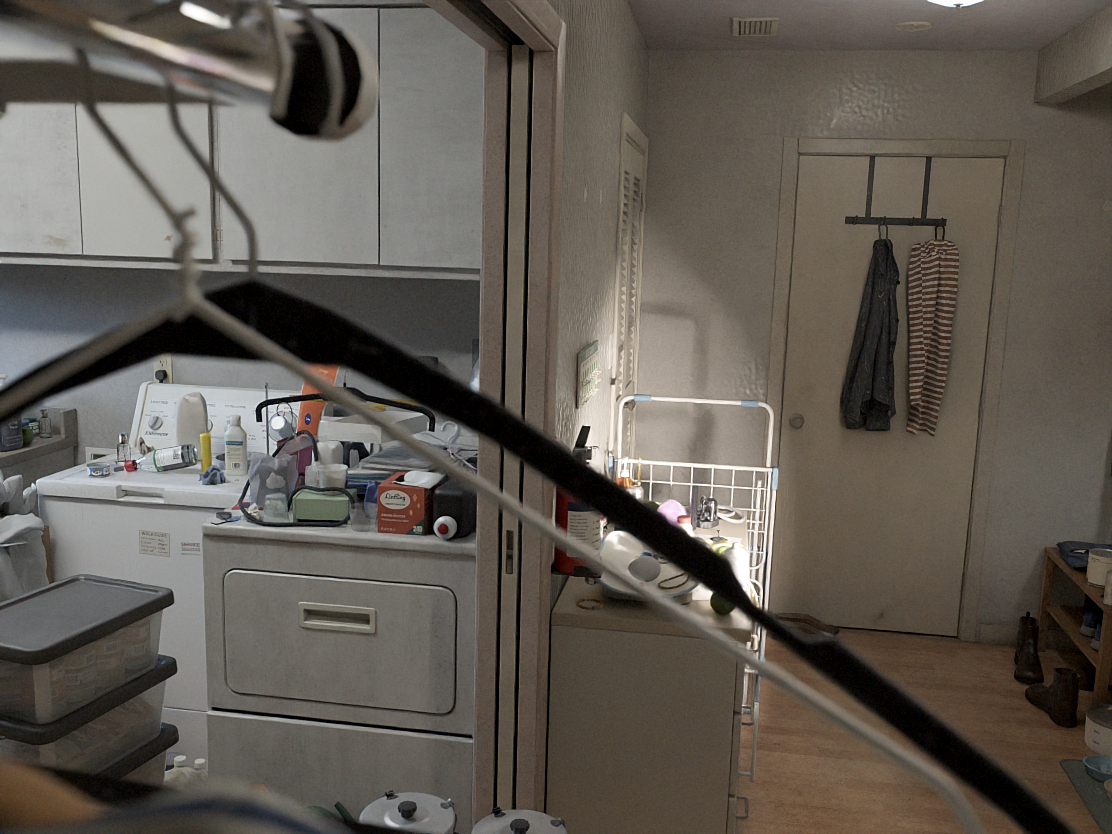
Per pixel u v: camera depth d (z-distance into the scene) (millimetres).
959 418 4400
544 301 2257
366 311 3599
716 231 4427
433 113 3117
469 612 2635
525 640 2397
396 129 3143
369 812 1752
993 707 3890
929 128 4219
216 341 281
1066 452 4341
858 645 4454
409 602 2654
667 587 2501
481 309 2288
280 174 3227
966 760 252
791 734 3633
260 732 2780
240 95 254
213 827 135
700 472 4613
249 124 3217
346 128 308
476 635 2420
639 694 2479
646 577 2537
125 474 3229
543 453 264
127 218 3336
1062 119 4132
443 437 3255
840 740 3599
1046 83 3977
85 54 195
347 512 2726
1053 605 4407
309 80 276
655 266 4495
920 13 3518
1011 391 4337
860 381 4269
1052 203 4189
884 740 235
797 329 4449
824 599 4627
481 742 2459
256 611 2732
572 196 2525
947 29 3765
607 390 3510
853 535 4557
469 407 267
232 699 2791
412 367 269
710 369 4530
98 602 2421
